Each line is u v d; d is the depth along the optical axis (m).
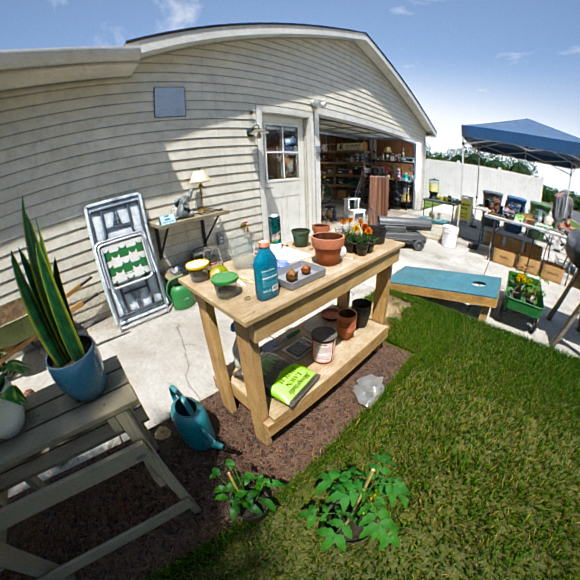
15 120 1.216
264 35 2.416
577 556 0.399
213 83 2.413
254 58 2.587
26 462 0.582
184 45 1.913
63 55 1.070
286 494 0.968
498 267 3.324
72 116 1.578
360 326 1.720
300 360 1.481
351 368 1.517
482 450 0.990
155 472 0.695
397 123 5.360
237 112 2.769
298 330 1.696
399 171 7.236
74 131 1.650
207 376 1.750
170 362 1.876
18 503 0.333
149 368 1.805
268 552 0.706
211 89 2.424
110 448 1.148
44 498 0.385
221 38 2.095
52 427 0.446
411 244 4.303
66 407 0.513
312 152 3.807
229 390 1.356
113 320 2.429
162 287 2.587
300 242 1.448
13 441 0.375
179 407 1.286
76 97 1.521
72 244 2.012
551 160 3.665
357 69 3.874
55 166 1.650
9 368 0.391
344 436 1.211
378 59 3.949
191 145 2.553
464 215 6.002
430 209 7.969
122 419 0.556
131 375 1.724
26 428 0.420
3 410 0.359
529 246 3.717
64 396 0.546
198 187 2.651
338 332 1.704
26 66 0.952
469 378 1.492
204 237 3.046
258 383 1.024
